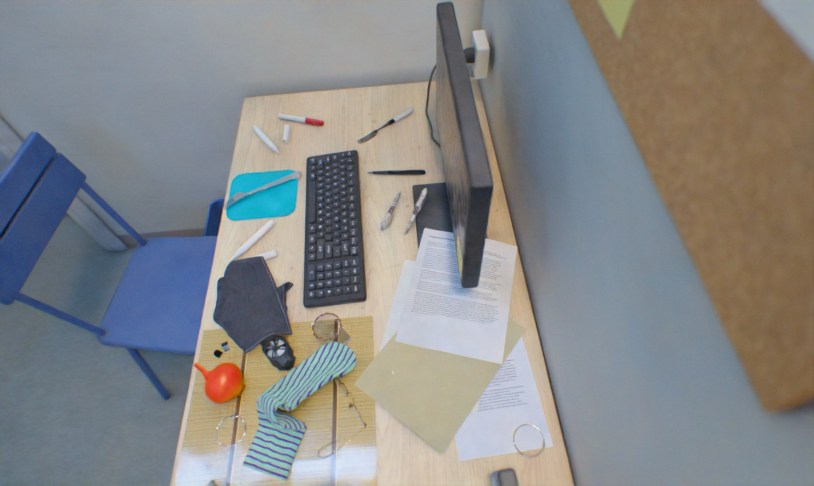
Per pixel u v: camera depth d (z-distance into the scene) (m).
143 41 1.264
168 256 1.434
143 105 1.432
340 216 1.108
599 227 0.604
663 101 0.405
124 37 1.251
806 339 0.277
